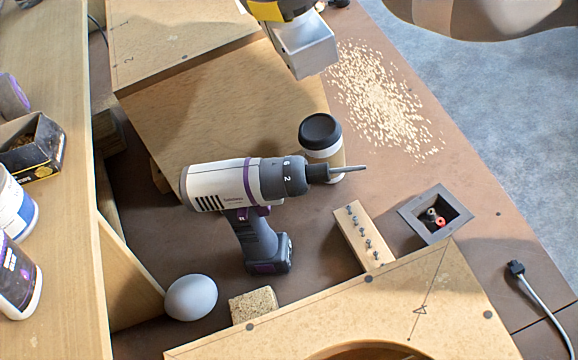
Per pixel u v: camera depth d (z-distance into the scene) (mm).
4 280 501
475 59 2240
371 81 1031
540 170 1819
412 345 476
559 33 2213
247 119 870
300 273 812
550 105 1983
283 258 792
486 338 461
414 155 895
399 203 845
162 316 824
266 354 507
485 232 773
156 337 803
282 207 899
